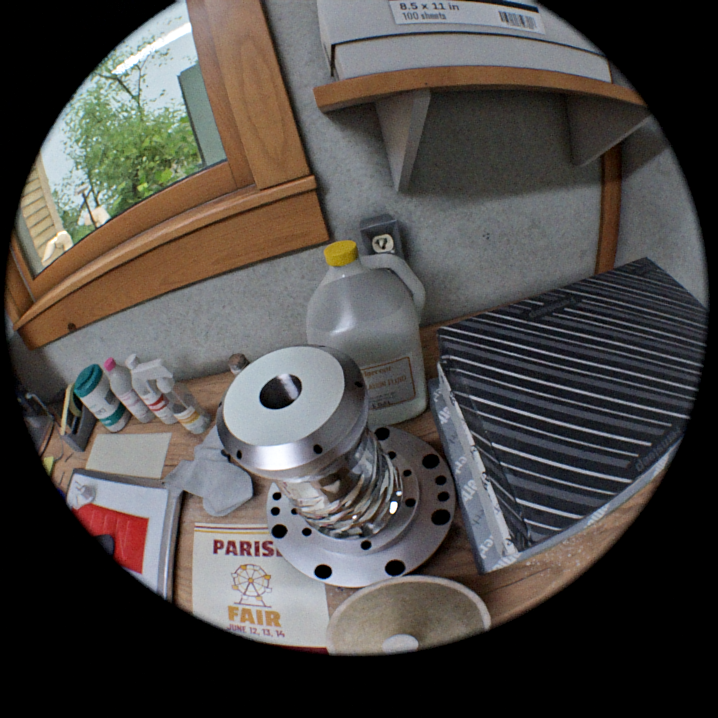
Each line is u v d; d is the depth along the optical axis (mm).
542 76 195
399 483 320
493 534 237
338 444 187
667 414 174
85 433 547
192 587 266
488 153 474
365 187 498
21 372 648
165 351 641
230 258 521
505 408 265
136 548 296
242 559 319
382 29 176
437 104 425
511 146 467
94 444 537
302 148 436
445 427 388
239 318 611
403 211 526
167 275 522
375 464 260
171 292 562
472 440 309
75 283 483
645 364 232
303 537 315
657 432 168
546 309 354
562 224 557
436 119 440
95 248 556
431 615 150
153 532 332
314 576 265
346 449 195
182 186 526
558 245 584
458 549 289
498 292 636
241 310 602
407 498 316
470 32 178
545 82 199
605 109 313
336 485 221
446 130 451
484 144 465
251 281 570
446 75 201
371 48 189
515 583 219
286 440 185
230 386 253
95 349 620
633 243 510
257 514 386
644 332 265
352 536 272
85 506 354
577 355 283
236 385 237
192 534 354
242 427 200
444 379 395
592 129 373
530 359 302
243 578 290
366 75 204
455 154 475
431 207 525
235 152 507
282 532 348
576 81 193
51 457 478
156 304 573
